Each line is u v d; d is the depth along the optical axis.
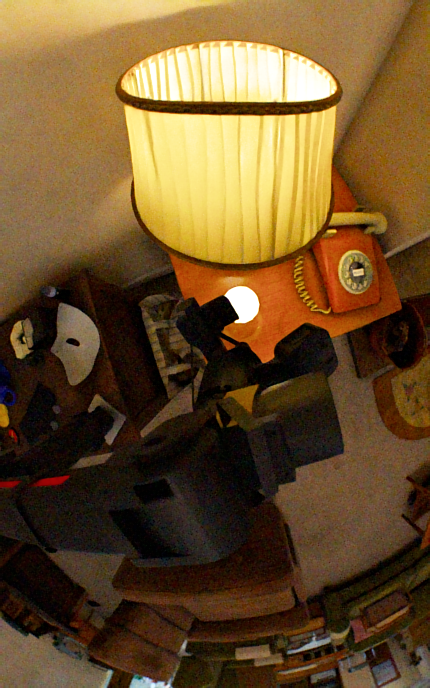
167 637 0.486
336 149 0.427
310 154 0.137
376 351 1.000
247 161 0.139
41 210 0.356
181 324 0.251
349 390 1.072
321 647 1.138
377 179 0.362
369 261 0.420
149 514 0.093
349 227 0.408
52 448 0.288
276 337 0.495
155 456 0.105
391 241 0.436
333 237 0.409
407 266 0.494
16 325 0.569
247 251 0.258
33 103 0.104
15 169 0.206
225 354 0.247
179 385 1.056
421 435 1.035
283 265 0.488
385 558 1.082
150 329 0.875
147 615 0.545
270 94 0.171
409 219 0.334
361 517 1.088
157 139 0.128
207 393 0.212
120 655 0.230
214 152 0.132
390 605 0.503
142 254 0.827
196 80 0.150
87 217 0.474
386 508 1.074
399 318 0.925
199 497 0.095
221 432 0.146
